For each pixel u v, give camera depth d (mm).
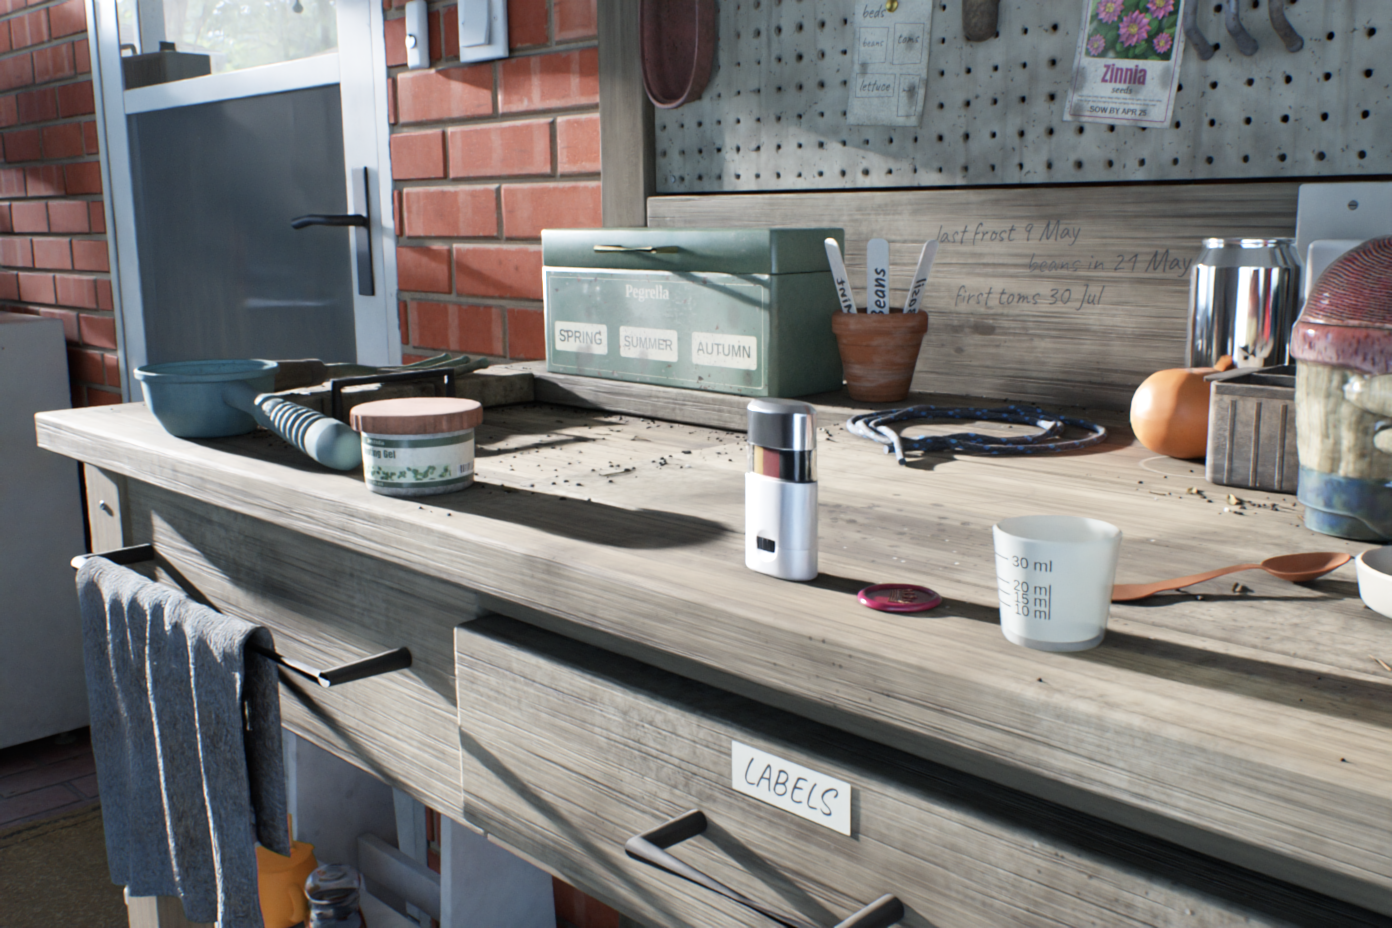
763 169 1215
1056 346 1014
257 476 773
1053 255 1005
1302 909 387
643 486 727
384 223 1749
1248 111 899
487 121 1566
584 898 1638
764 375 1053
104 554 950
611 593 554
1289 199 877
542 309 1537
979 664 438
